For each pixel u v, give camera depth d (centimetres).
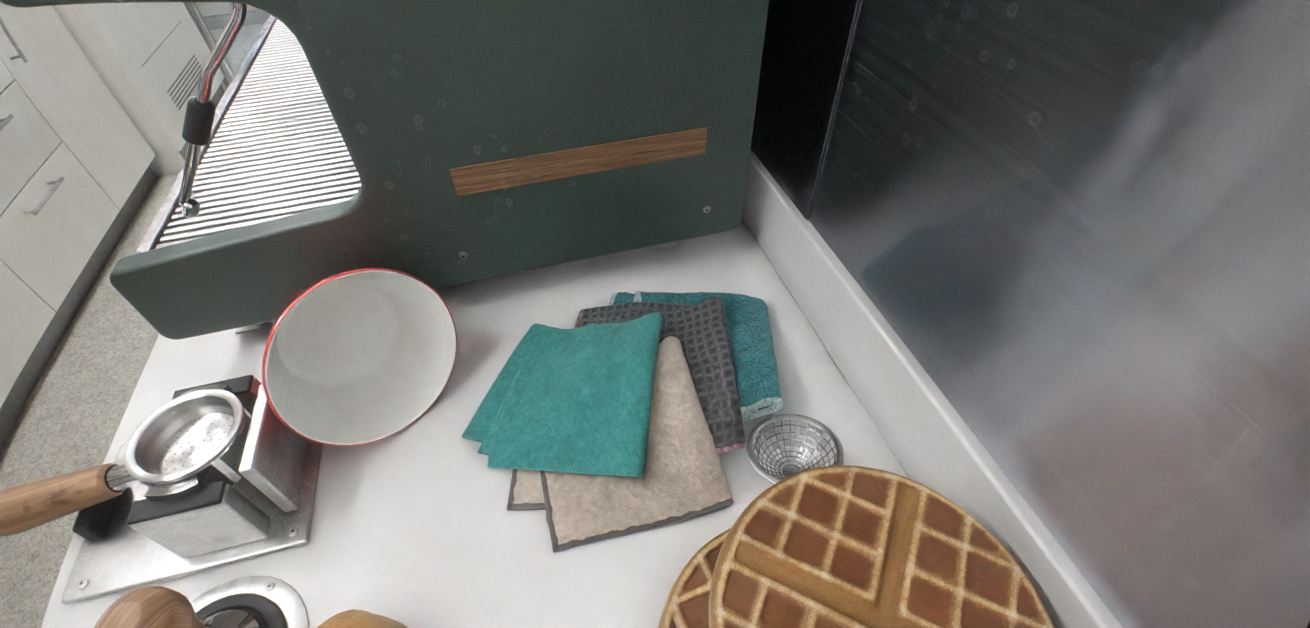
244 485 41.3
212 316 45.9
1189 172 20.5
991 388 32.5
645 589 36.4
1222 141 19.2
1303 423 18.4
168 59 241.7
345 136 38.7
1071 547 29.2
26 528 36.6
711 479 40.3
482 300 55.1
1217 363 20.8
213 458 35.2
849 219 43.4
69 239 180.9
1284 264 18.2
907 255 37.5
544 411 43.6
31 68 177.1
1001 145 28.3
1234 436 20.7
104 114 208.7
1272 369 19.1
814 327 51.1
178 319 45.2
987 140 29.1
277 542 38.3
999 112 28.0
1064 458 28.5
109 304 187.1
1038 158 26.4
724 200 52.1
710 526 39.2
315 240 43.6
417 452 43.7
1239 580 21.4
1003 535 32.7
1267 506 20.0
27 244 164.4
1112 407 25.4
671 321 48.6
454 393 47.5
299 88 65.1
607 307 51.9
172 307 44.3
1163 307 22.3
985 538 31.0
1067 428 27.9
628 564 37.5
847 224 43.9
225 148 55.8
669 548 38.2
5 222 158.0
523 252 50.1
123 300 188.3
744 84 44.2
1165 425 23.2
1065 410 27.9
